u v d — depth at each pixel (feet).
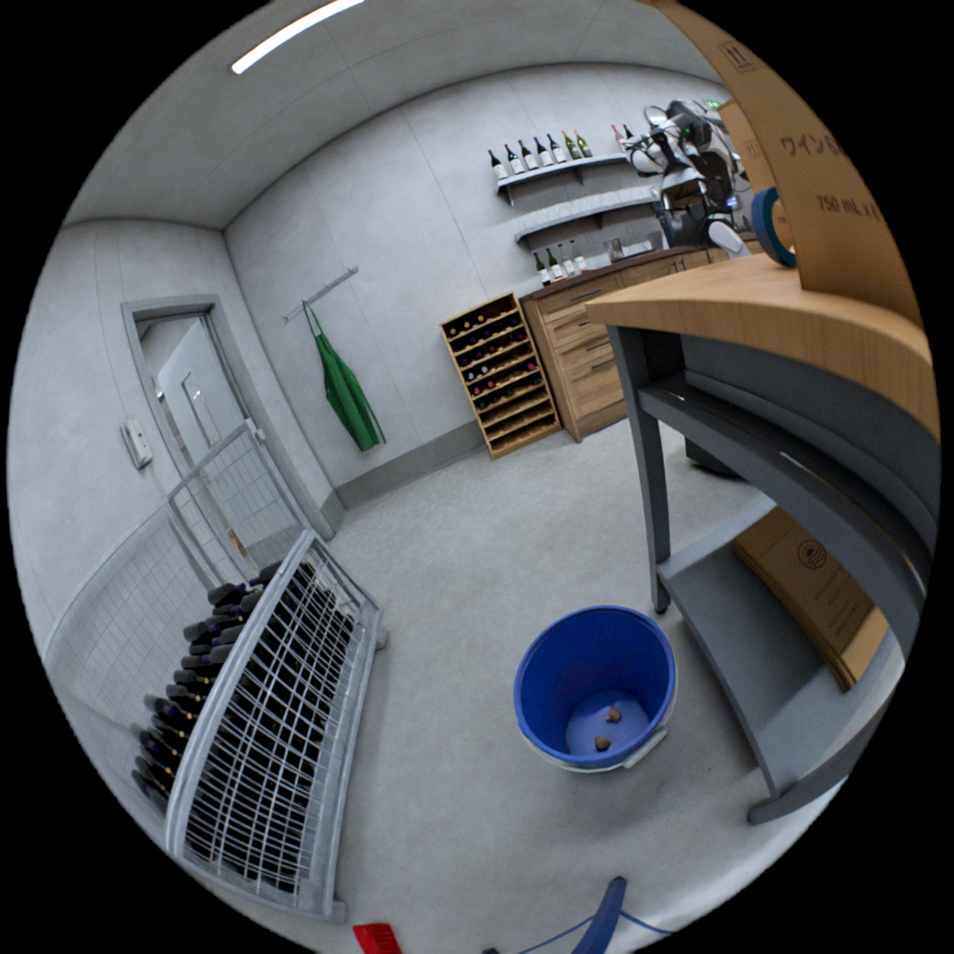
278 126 3.665
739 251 2.365
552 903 0.849
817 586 1.180
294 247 6.490
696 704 1.810
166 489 3.595
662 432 5.479
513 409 7.602
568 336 5.794
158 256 3.546
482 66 4.286
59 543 1.183
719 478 3.776
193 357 5.887
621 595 3.225
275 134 3.861
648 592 3.062
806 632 1.109
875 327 0.177
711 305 0.749
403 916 0.860
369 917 0.797
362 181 5.968
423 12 1.933
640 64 3.878
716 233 2.459
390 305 7.324
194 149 2.441
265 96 2.522
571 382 6.139
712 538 2.291
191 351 5.819
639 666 2.003
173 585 3.196
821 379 0.579
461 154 5.827
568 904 0.797
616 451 5.721
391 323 7.499
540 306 5.574
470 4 1.874
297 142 4.626
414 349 7.779
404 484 9.083
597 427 6.736
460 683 3.161
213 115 2.001
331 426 8.447
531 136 5.597
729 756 1.250
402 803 2.030
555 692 2.191
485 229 6.671
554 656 2.167
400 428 8.551
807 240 0.363
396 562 5.868
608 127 5.306
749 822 0.625
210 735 1.173
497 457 7.841
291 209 6.038
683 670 2.141
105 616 1.722
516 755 2.212
